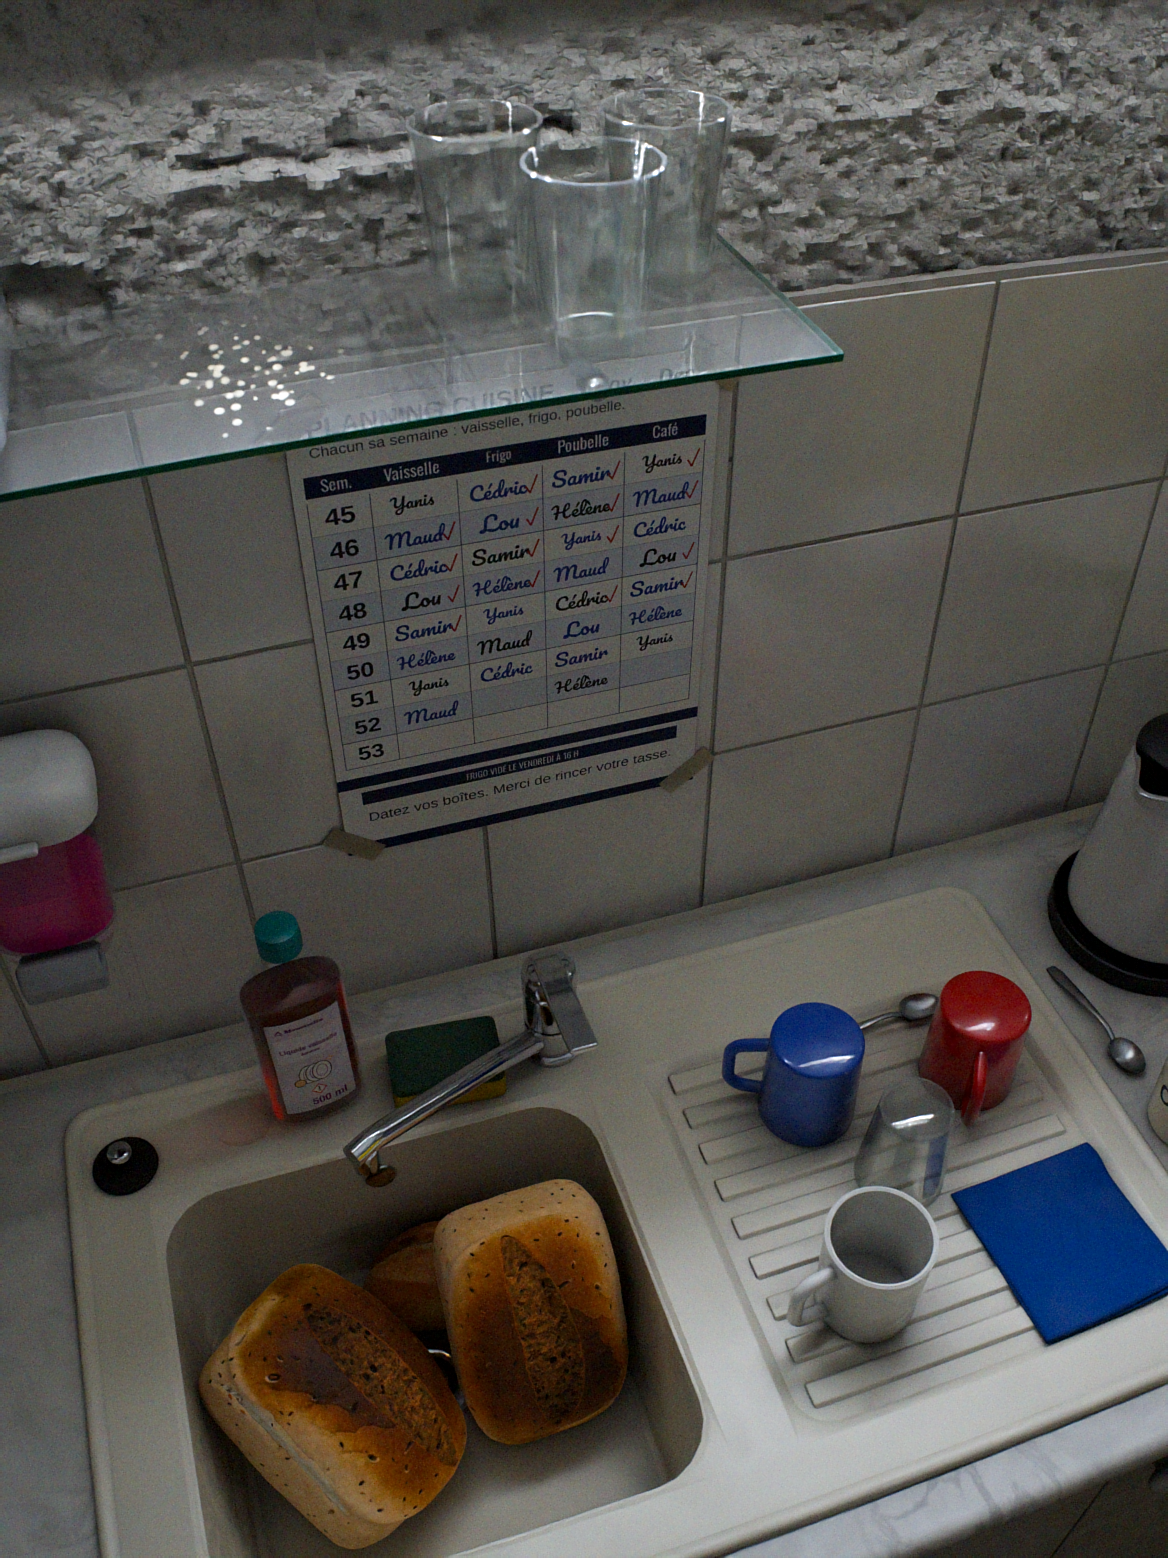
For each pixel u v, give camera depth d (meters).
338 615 0.980
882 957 1.283
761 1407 0.974
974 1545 1.029
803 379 0.976
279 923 1.025
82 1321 1.018
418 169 0.804
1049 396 1.056
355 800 1.098
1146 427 1.109
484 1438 1.123
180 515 0.893
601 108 0.820
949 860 1.380
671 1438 1.072
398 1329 1.064
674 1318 1.027
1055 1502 0.934
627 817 1.212
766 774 1.234
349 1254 1.214
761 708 1.178
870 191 0.912
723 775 1.217
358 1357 1.027
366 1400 1.004
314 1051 1.095
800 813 1.283
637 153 0.844
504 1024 1.230
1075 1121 1.155
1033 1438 0.956
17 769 0.901
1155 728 1.190
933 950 1.289
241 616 0.957
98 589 0.908
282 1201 1.143
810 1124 1.118
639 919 1.308
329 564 0.951
